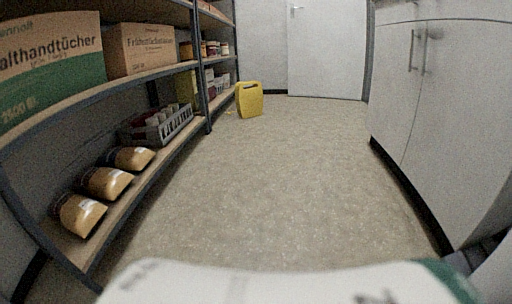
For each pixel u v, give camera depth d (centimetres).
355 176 83.2
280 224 62.8
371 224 58.6
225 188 80.5
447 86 37.7
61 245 32.5
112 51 51.3
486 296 10.7
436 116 45.1
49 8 20.5
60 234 35.8
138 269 17.2
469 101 29.6
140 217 64.6
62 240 34.2
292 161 96.9
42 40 17.9
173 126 93.9
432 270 14.5
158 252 51.8
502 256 11.7
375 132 93.1
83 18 28.4
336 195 73.4
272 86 229.8
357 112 166.2
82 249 33.9
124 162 64.1
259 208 69.8
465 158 32.9
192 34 95.5
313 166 92.1
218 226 62.6
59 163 52.1
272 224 63.0
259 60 213.7
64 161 55.1
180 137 95.4
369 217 61.5
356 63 183.0
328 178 83.3
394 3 52.9
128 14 67.3
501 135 19.6
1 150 11.0
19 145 15.8
